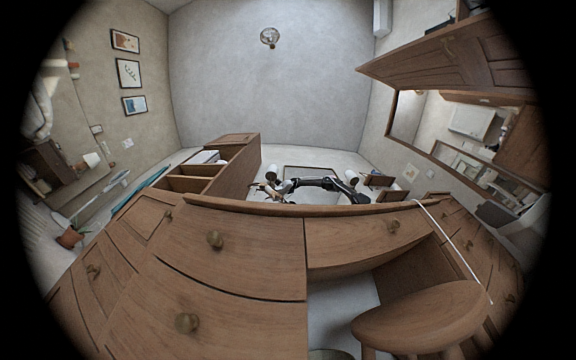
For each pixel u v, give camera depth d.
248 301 0.103
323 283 0.403
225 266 0.147
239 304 0.096
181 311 0.056
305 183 0.797
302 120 1.901
